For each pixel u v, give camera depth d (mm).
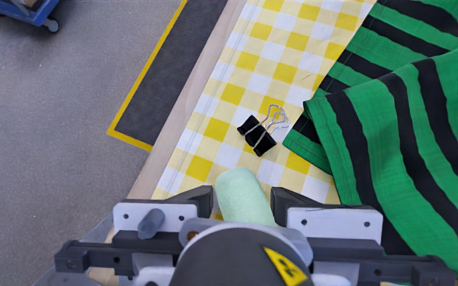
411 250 166
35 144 1247
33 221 1127
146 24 1426
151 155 226
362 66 234
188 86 246
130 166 1169
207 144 224
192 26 1388
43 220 1125
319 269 104
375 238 116
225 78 244
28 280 1051
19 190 1179
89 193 1146
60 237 1095
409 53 234
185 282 71
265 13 264
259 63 246
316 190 204
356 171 192
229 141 223
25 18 1298
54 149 1230
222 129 227
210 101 237
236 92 238
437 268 103
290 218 118
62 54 1410
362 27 247
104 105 1284
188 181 215
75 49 1413
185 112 237
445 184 194
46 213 1134
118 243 119
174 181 216
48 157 1219
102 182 1157
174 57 1333
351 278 99
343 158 192
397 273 107
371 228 115
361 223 115
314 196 203
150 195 215
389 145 200
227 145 222
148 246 118
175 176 218
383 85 207
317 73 237
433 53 231
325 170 207
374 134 195
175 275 82
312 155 212
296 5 264
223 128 228
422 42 236
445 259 159
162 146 228
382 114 199
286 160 214
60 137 1248
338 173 190
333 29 251
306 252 96
